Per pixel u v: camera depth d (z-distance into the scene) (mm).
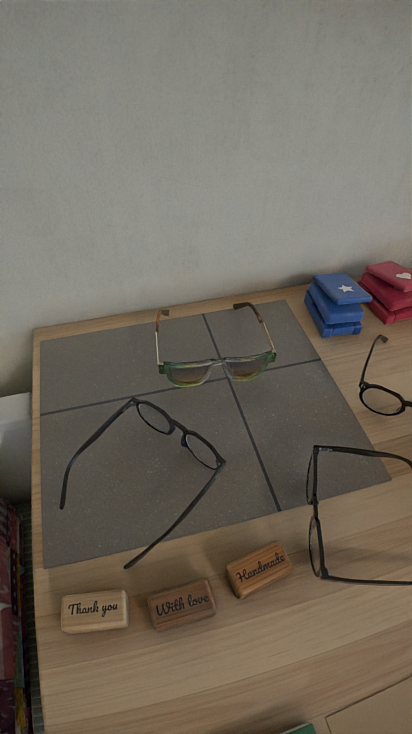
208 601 329
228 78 396
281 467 439
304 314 602
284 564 348
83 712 295
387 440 462
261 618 344
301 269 627
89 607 325
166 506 410
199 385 512
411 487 423
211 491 421
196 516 404
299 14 360
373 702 297
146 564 374
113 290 568
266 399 498
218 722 292
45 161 415
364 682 308
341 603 351
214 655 325
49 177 429
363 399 483
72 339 565
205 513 406
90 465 440
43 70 349
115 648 328
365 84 429
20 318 563
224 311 604
